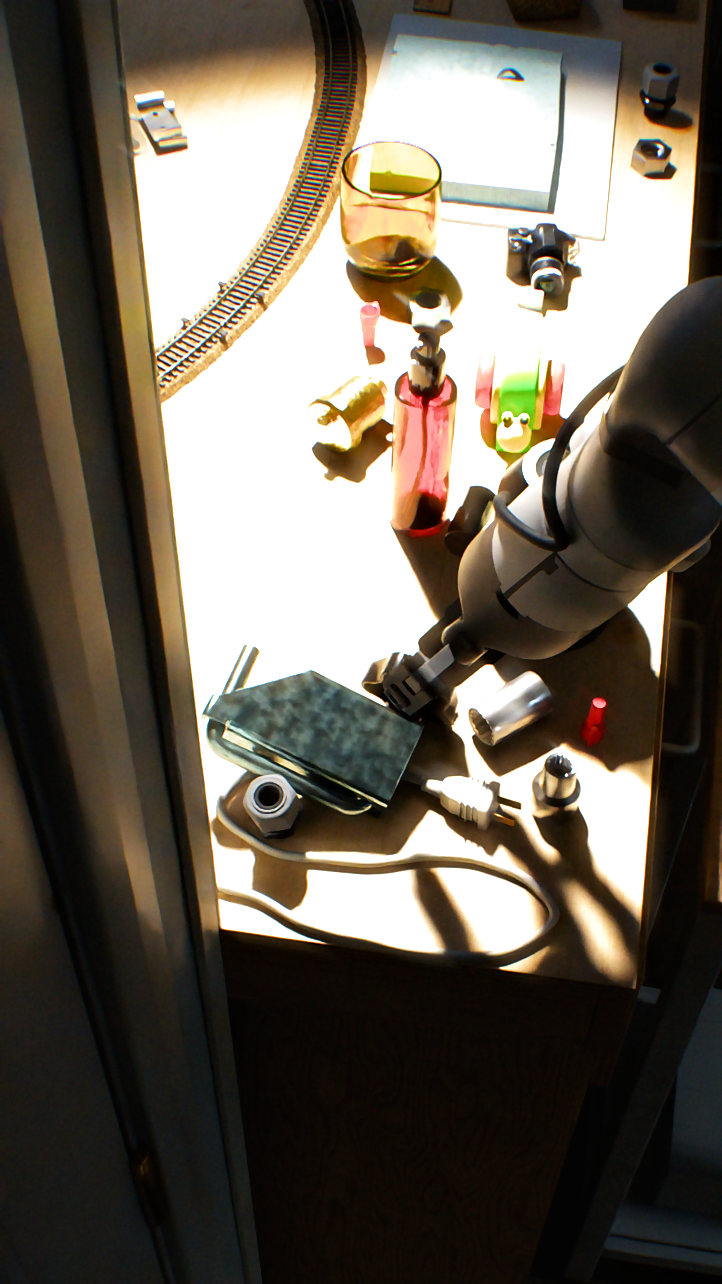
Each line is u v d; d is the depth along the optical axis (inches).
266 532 43.41
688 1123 68.49
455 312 49.10
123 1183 31.15
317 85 55.32
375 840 38.07
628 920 37.30
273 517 43.74
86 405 20.89
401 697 34.36
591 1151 72.32
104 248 19.96
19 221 15.72
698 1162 67.52
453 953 36.23
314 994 38.60
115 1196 30.54
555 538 28.39
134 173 20.52
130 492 23.48
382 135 52.51
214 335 47.35
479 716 39.81
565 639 31.46
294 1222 55.42
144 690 26.65
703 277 116.66
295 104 54.77
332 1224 55.09
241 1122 45.12
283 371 47.08
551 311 49.43
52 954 23.44
